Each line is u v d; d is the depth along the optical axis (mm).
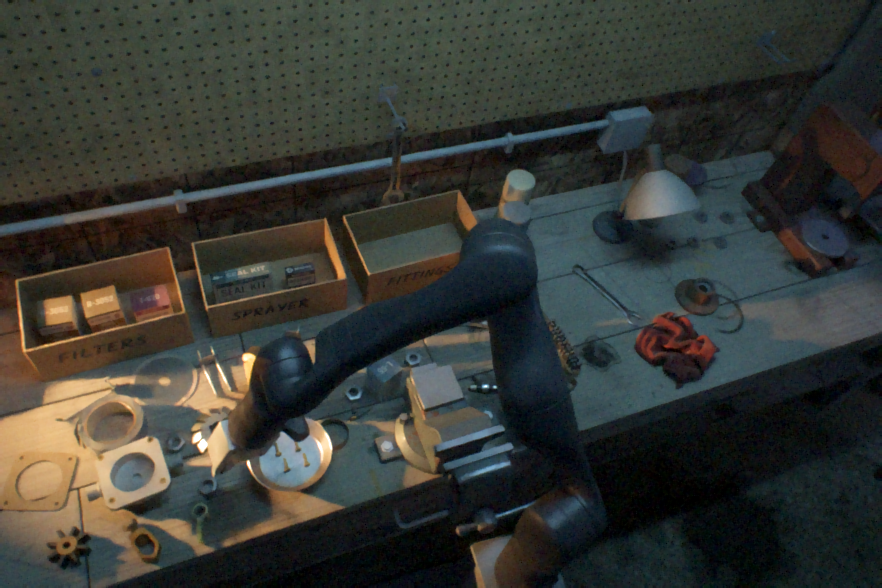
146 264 1436
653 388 1506
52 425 1297
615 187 1857
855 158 1577
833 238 1759
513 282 797
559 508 981
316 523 1285
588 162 1761
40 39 994
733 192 1903
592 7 1321
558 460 947
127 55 1062
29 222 1255
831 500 2259
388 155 1480
